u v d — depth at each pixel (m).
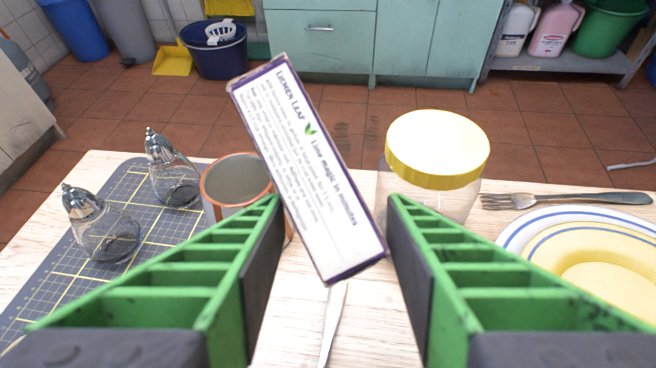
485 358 0.053
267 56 2.112
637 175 1.390
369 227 0.119
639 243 0.343
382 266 0.361
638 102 1.704
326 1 1.549
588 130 1.582
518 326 0.070
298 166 0.126
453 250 0.090
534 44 1.767
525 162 1.464
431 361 0.081
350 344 0.311
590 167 1.429
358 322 0.323
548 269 0.330
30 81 1.709
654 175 1.387
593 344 0.054
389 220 0.136
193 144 1.629
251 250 0.092
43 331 0.059
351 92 1.862
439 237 0.101
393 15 1.552
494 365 0.052
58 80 2.072
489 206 0.400
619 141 1.525
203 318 0.062
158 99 1.893
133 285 0.078
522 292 0.069
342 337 0.315
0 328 0.331
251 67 2.081
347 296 0.341
